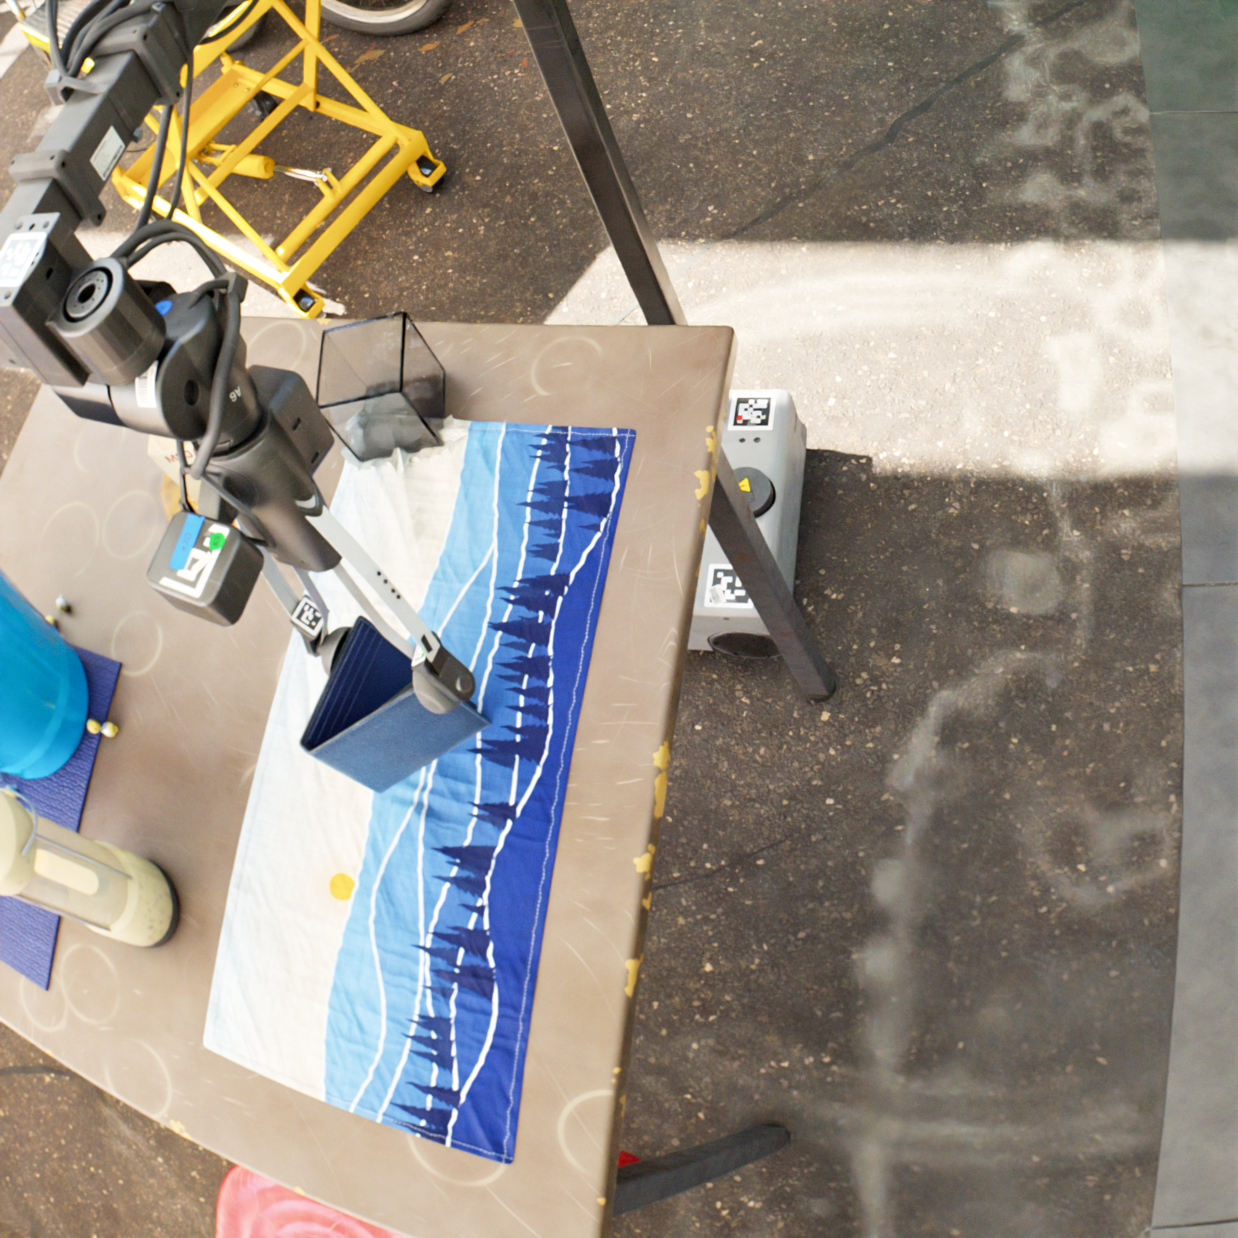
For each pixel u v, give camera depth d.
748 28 2.348
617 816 0.585
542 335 0.867
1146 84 2.072
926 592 1.433
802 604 1.441
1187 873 1.094
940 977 1.044
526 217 2.036
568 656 0.667
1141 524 1.458
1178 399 1.588
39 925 0.483
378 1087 0.437
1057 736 1.260
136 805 0.576
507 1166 0.404
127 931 0.464
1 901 0.490
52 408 0.862
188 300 0.444
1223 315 1.682
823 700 1.331
